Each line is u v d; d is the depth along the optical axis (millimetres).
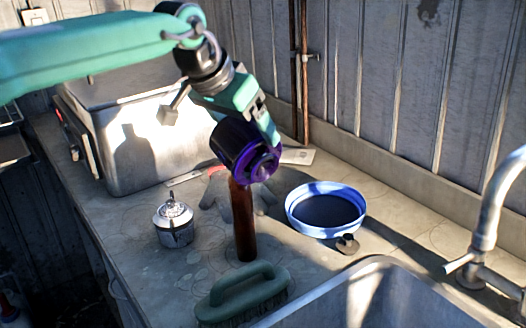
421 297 843
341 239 930
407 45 956
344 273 859
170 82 1116
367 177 1152
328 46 1163
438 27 880
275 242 952
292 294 824
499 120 832
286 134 1390
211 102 641
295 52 1229
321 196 1085
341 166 1206
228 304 750
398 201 1055
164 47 508
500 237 890
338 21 1102
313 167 1210
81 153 1136
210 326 743
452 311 789
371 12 1008
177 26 514
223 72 592
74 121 1150
